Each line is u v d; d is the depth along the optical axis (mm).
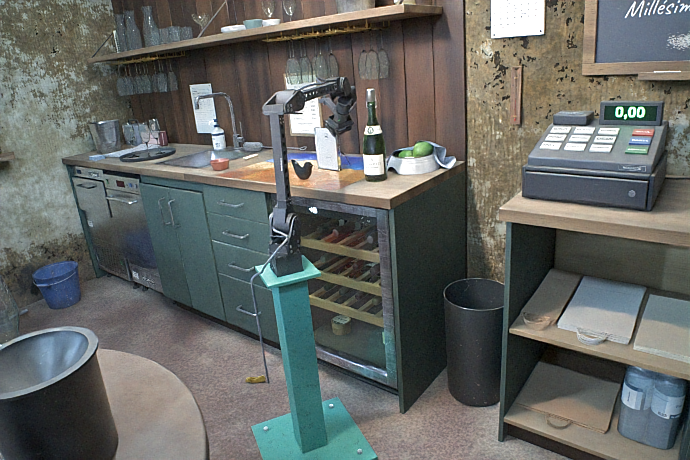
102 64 3391
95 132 3176
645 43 1530
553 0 1670
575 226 1308
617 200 1310
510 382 1706
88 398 575
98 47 3349
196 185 2379
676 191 1436
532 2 1705
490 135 1976
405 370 1890
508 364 1652
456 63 1948
